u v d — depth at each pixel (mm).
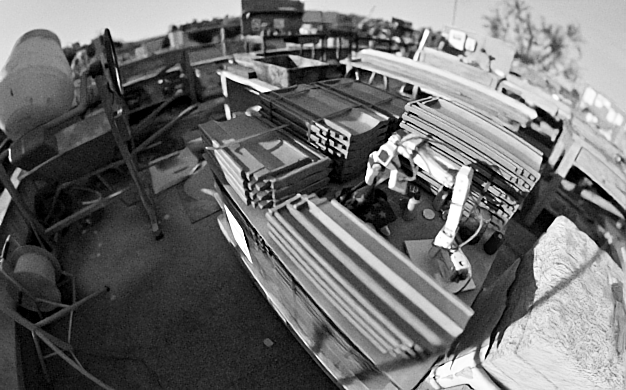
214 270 1120
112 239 1188
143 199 1208
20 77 383
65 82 641
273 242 573
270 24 2782
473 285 460
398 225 625
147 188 1508
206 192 1501
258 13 3091
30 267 572
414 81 1798
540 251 518
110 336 745
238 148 642
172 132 2312
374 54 2429
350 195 612
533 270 490
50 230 890
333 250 448
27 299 535
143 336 794
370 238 459
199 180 1518
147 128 2429
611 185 673
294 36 3071
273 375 757
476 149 549
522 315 388
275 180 545
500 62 2550
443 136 601
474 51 2816
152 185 1614
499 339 424
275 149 674
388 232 585
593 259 332
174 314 910
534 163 488
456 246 467
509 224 1383
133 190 1246
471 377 431
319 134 684
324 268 423
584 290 279
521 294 481
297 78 1346
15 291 468
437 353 308
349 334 404
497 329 480
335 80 1024
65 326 687
